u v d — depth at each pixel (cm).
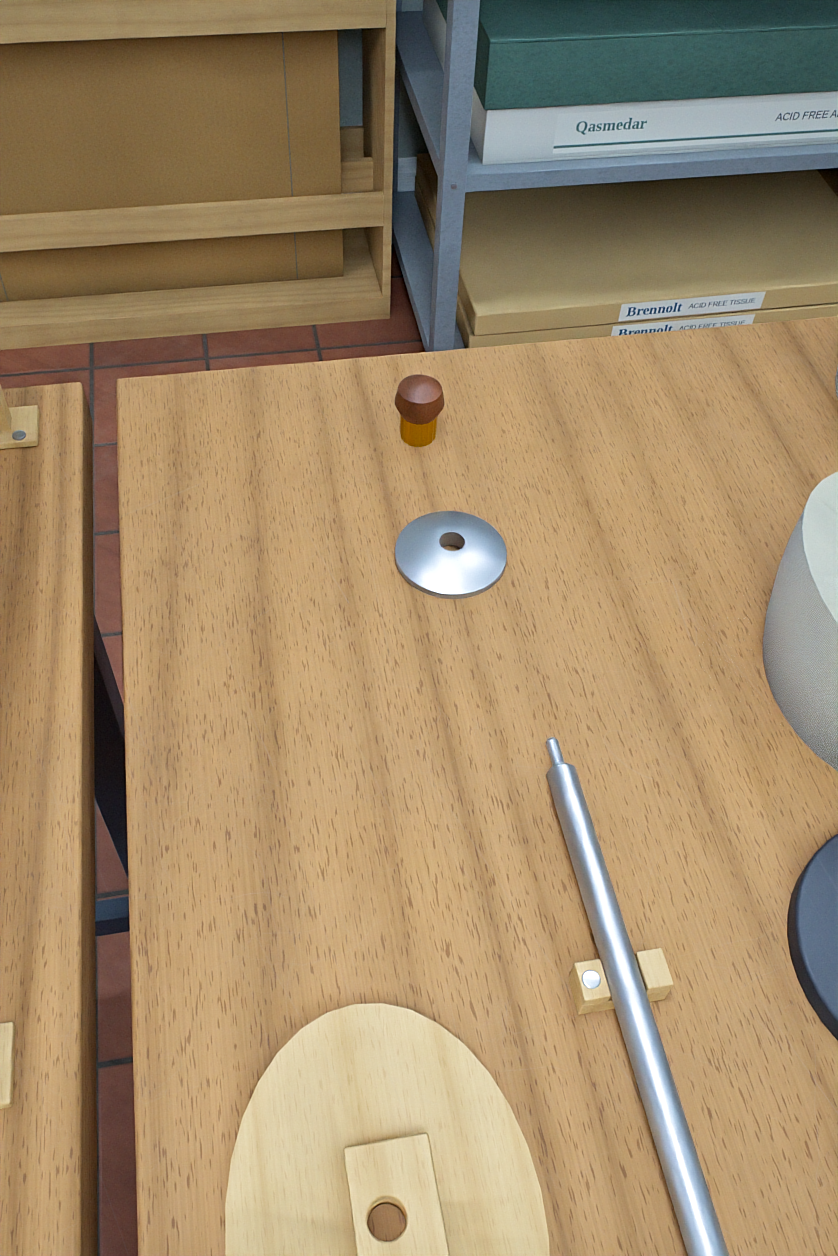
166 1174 40.5
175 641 55.7
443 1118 41.4
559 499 63.2
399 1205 39.6
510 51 146.9
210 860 48.4
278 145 188.2
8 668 54.2
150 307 202.1
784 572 52.7
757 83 157.4
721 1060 44.0
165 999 44.5
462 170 157.1
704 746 53.2
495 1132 41.2
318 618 57.0
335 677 54.8
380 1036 43.2
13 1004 44.1
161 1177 40.4
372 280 210.3
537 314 181.3
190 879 47.8
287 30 166.0
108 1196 115.6
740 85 157.1
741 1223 40.3
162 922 46.5
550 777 49.3
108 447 185.9
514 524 61.8
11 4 156.1
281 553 59.7
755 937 47.2
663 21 151.2
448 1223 39.2
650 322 187.6
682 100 157.9
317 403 67.5
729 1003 45.4
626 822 50.4
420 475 64.0
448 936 46.7
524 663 55.8
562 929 47.1
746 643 57.3
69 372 197.4
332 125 187.4
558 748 50.4
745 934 47.3
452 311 176.3
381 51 174.8
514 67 148.8
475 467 64.6
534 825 50.1
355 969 45.6
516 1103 42.6
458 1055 42.8
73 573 58.2
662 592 59.2
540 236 193.6
